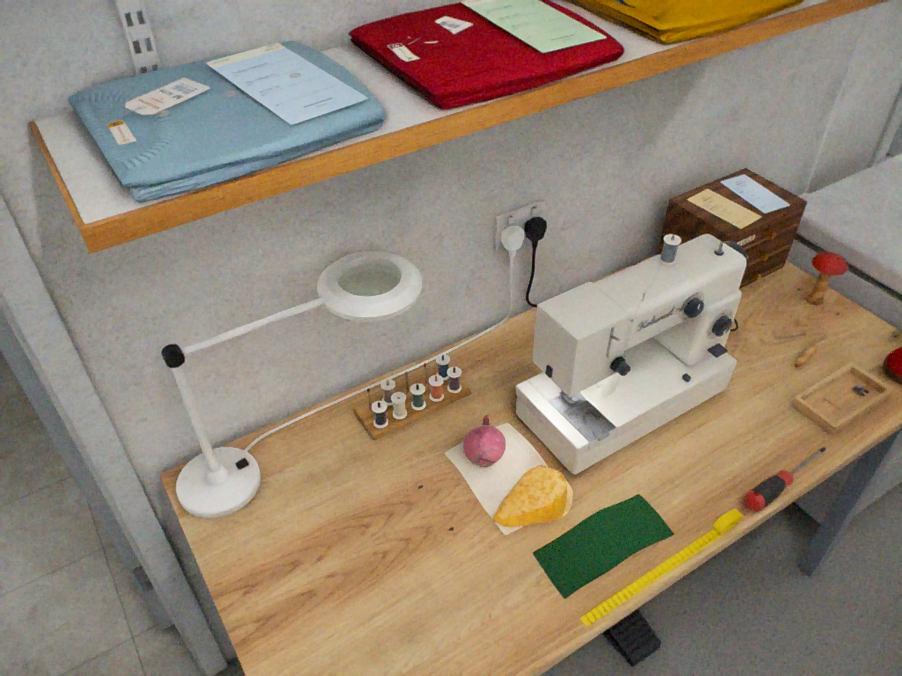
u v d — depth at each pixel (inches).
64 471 88.16
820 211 67.81
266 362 51.86
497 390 56.69
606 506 48.94
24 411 95.22
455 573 45.50
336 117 32.05
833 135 76.15
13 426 93.38
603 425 49.67
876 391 55.90
